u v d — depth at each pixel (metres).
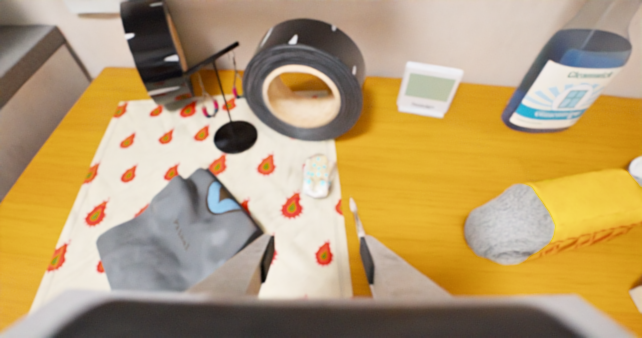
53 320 0.060
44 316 0.061
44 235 0.319
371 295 0.281
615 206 0.244
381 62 0.459
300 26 0.298
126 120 0.418
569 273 0.286
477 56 0.432
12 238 0.317
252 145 0.382
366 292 0.282
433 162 0.368
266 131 0.400
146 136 0.399
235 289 0.103
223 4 0.409
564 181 0.259
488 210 0.257
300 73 0.470
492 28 0.396
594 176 0.263
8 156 0.396
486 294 0.278
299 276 0.291
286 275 0.292
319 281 0.288
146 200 0.342
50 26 0.445
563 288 0.278
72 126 0.416
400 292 0.101
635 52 0.393
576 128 0.398
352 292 0.283
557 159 0.368
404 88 0.393
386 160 0.371
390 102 0.430
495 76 0.454
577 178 0.262
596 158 0.368
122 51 0.485
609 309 0.265
